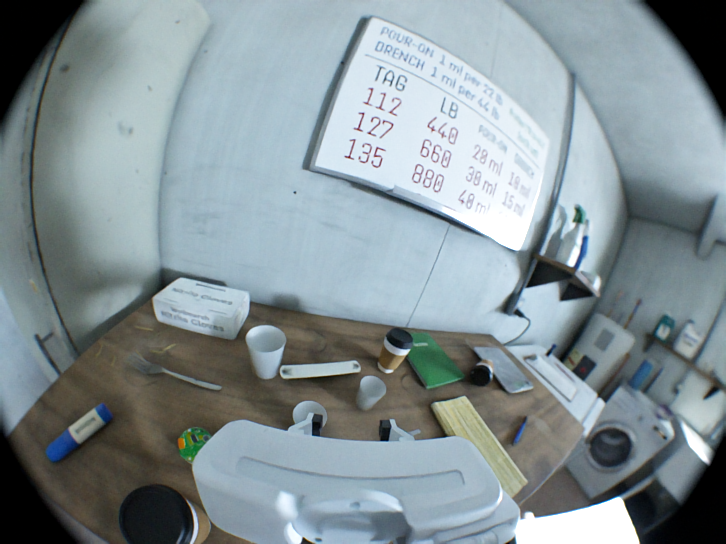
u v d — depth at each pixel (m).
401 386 0.378
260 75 0.278
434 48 0.288
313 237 0.473
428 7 0.223
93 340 0.161
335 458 0.090
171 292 0.304
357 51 0.280
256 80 0.282
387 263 0.539
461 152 0.427
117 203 0.201
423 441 0.112
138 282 0.312
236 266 0.461
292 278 0.506
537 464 0.188
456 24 0.253
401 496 0.061
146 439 0.102
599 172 0.548
